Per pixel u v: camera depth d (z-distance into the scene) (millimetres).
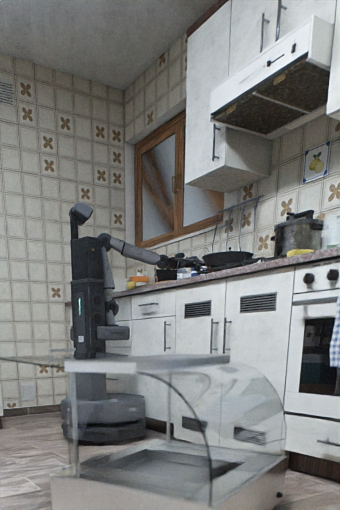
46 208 3454
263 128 2319
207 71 2339
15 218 3358
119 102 3549
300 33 1753
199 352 2390
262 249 2634
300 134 2317
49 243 3527
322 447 1831
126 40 2961
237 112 2151
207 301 2275
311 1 1816
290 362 1902
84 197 3582
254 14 2049
